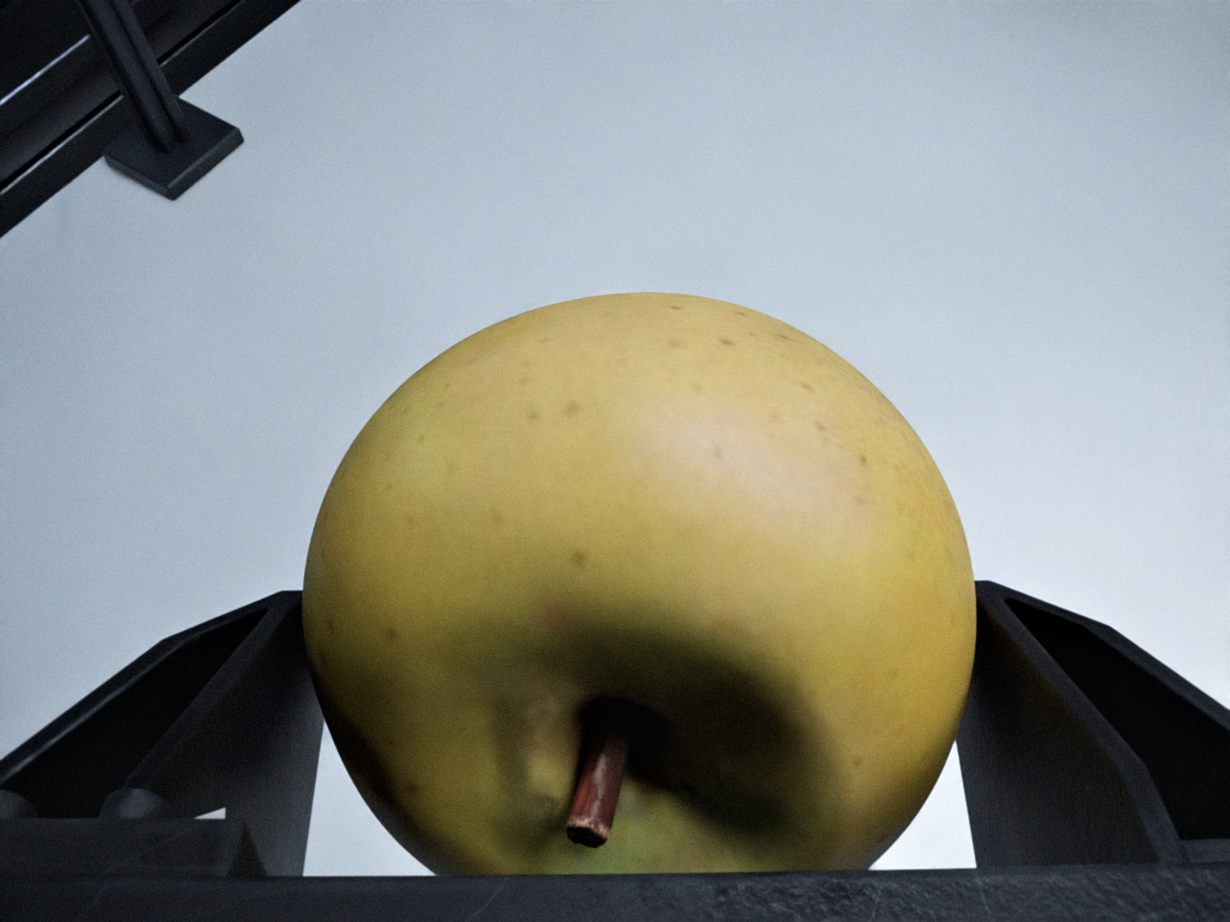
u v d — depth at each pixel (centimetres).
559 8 70.1
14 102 77.3
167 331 56.7
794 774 9.2
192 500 51.2
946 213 59.7
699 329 9.9
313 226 60.4
